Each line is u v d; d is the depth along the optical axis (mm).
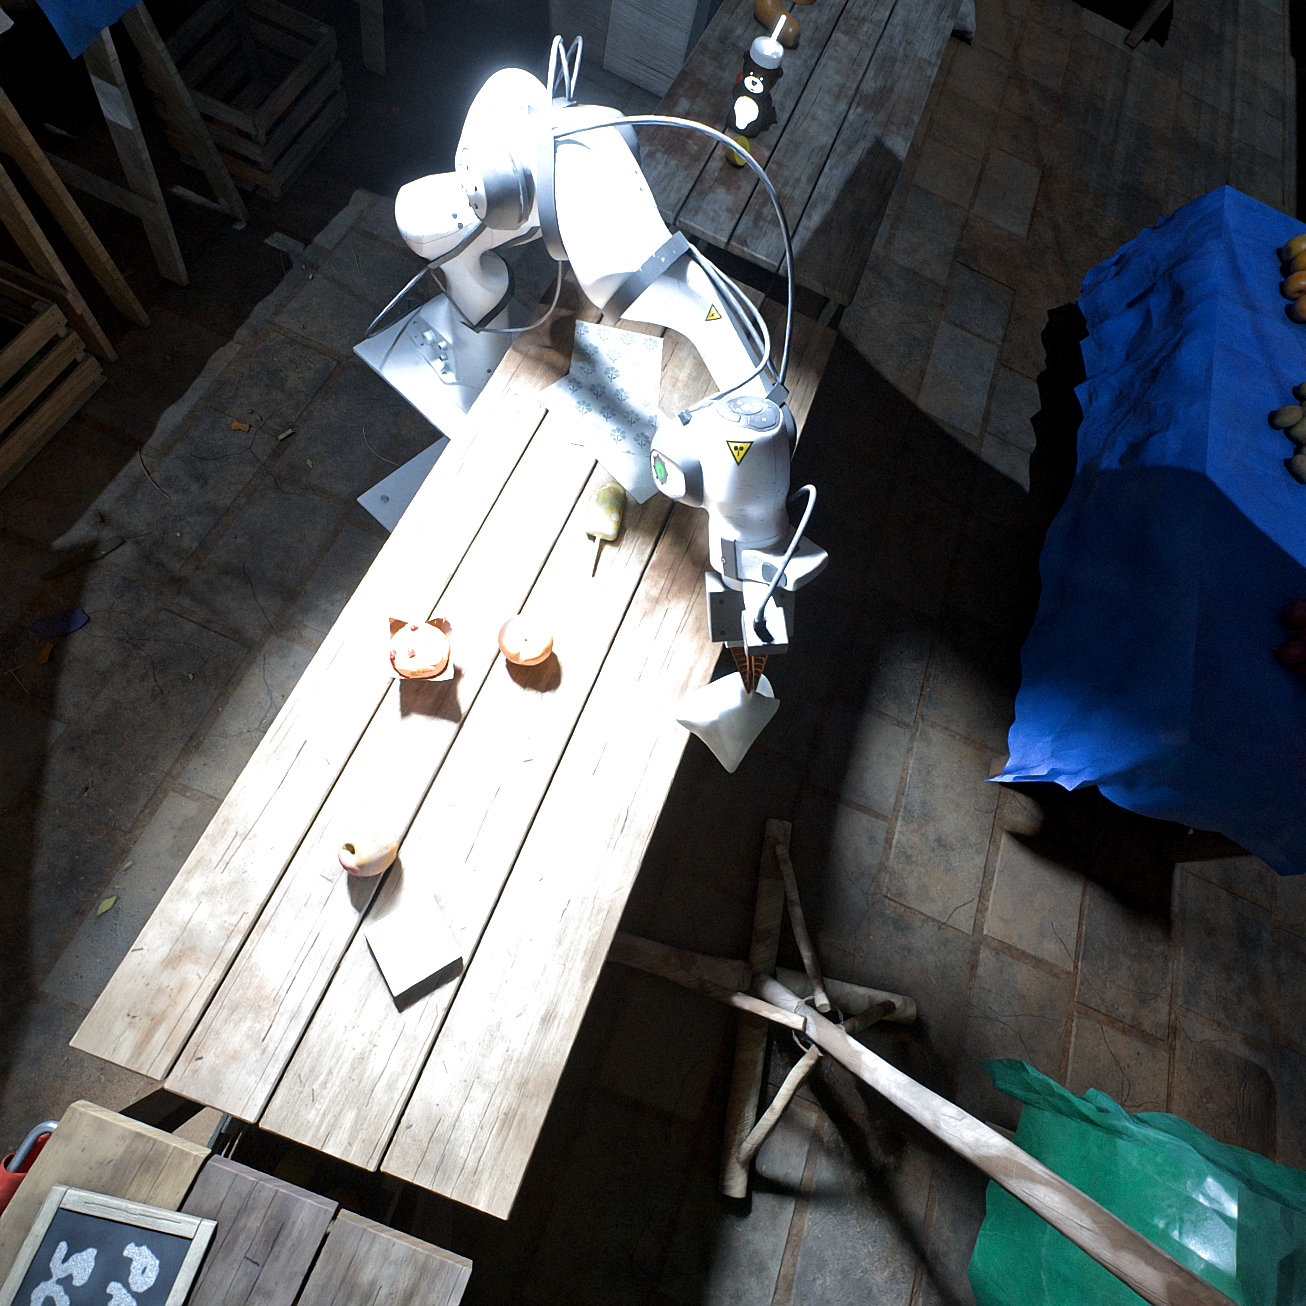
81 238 1667
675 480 777
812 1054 1280
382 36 2339
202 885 871
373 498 1889
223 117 1959
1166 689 1437
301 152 2172
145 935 842
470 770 983
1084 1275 1201
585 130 715
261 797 918
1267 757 1380
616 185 729
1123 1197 1198
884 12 1788
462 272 1143
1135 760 1424
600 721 1045
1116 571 1723
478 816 965
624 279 751
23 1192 738
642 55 2603
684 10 2436
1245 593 1519
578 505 1159
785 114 1569
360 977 872
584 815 994
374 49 2367
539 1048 885
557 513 1146
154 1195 757
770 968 1632
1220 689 1416
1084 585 1769
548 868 960
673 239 763
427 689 1009
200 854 882
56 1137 758
